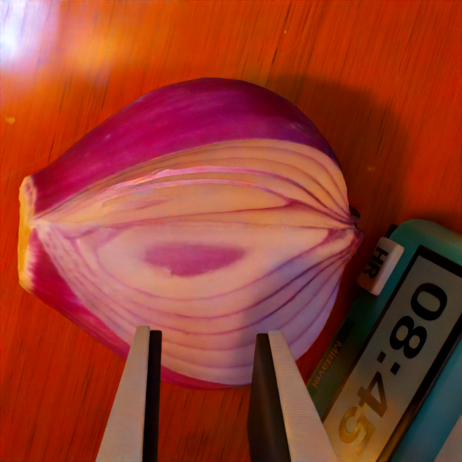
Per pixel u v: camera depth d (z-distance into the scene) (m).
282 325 0.178
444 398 0.190
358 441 0.204
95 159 0.158
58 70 0.196
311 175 0.171
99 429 0.226
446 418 0.190
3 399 0.214
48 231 0.162
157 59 0.204
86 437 0.226
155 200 0.164
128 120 0.163
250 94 0.165
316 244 0.187
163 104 0.163
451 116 0.239
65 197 0.158
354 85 0.225
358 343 0.223
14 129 0.196
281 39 0.214
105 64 0.200
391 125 0.233
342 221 0.190
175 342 0.166
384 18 0.223
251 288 0.177
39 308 0.211
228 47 0.210
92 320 0.162
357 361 0.219
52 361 0.216
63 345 0.216
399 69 0.229
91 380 0.222
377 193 0.238
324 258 0.187
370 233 0.241
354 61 0.224
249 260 0.179
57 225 0.163
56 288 0.162
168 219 0.172
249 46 0.212
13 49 0.191
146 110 0.163
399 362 0.204
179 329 0.167
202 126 0.154
